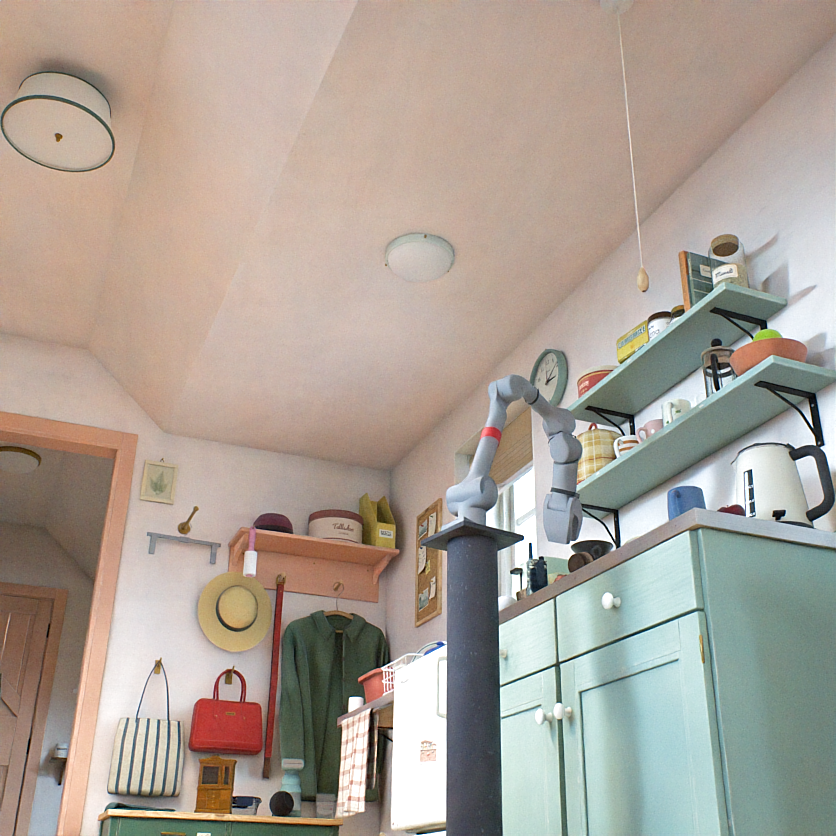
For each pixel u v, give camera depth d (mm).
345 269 3604
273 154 3103
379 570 4925
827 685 1978
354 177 3149
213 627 4543
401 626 4731
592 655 2253
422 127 2943
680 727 1936
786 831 1812
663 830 1929
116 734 4217
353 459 5136
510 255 3514
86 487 6102
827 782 1888
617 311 3392
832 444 2363
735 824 1777
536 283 3670
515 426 4114
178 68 3163
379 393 4472
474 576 2214
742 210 2846
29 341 4789
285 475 5035
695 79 2760
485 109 2873
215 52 3004
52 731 6730
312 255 3529
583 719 2257
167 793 4197
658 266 3204
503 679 2628
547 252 3496
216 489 4866
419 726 3078
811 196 2585
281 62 2844
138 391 4787
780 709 1911
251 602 4577
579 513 2720
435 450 4725
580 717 2260
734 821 1779
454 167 3100
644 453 2777
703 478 2795
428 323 3931
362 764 3448
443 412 4635
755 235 2771
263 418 4716
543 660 2453
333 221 3352
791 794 1847
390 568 5011
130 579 4541
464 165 3091
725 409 2527
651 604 2080
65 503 6564
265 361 4222
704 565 1977
